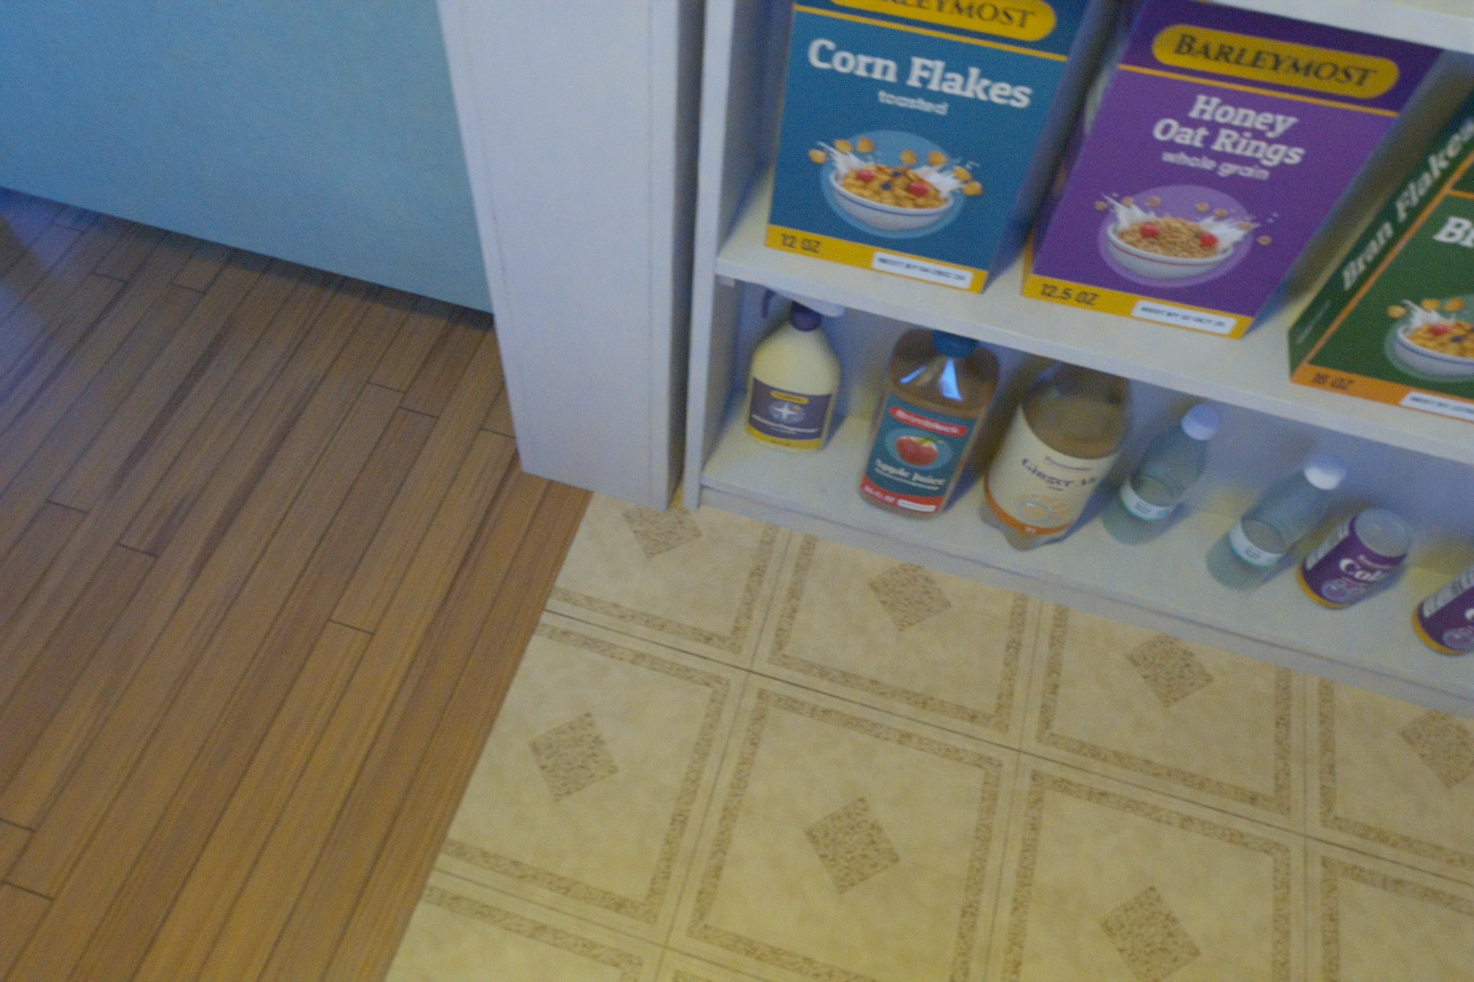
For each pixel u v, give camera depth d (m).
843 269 0.929
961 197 0.838
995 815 1.097
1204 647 1.207
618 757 1.118
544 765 1.111
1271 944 1.035
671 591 1.226
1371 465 1.082
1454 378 0.826
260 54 1.063
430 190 1.153
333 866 1.049
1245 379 0.876
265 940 1.009
